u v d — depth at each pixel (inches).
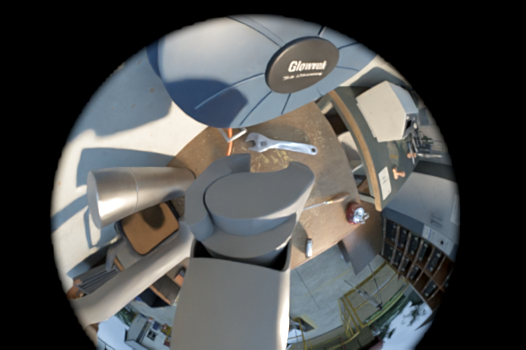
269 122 10.09
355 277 69.13
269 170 12.02
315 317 91.35
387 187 13.07
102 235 6.98
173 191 8.43
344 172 11.67
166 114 4.72
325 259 59.85
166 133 6.68
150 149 6.75
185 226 8.02
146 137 5.15
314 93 4.09
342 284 70.63
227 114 3.92
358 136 11.45
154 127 4.97
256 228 2.15
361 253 38.43
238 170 4.38
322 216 13.72
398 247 36.80
